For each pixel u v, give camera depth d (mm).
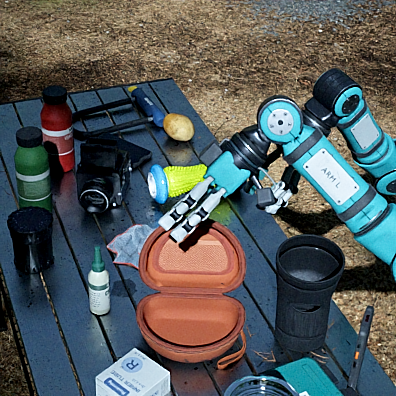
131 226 1871
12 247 1808
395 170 1672
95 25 4451
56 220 1887
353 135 1549
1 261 1771
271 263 1788
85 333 1609
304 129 1279
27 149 1795
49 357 1557
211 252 1641
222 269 1651
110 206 1934
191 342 1586
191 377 1527
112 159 1872
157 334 1600
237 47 4287
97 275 1598
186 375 1530
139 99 2276
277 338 1599
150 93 2361
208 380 1522
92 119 2240
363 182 1303
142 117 2256
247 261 1790
